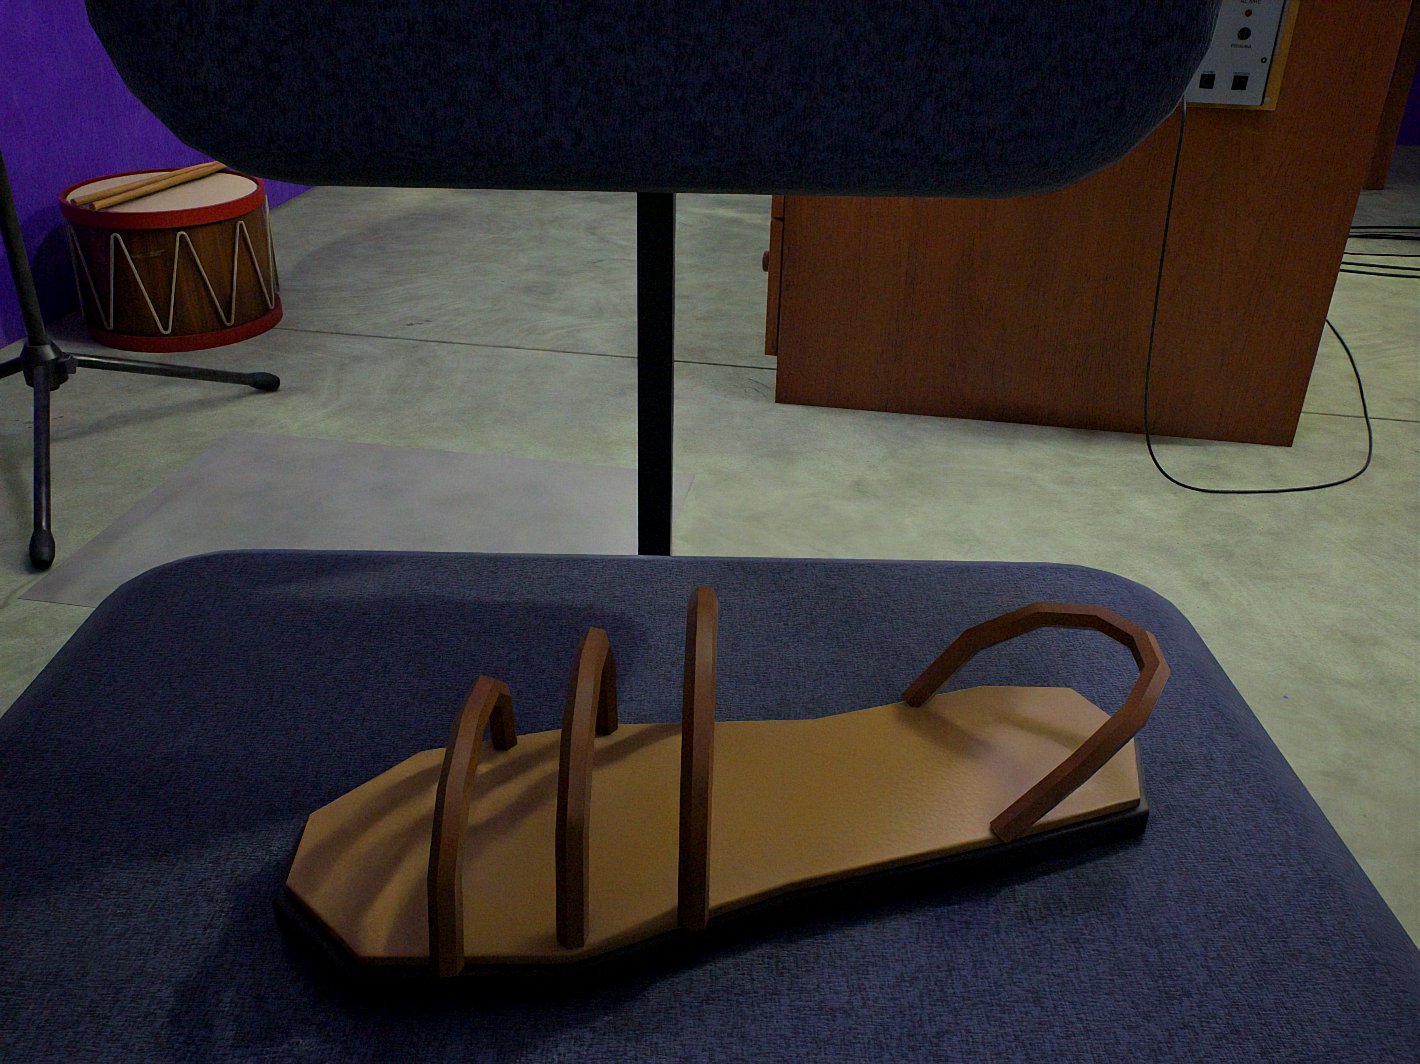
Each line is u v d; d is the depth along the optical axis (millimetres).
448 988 300
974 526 1516
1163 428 1759
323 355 1978
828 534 1491
